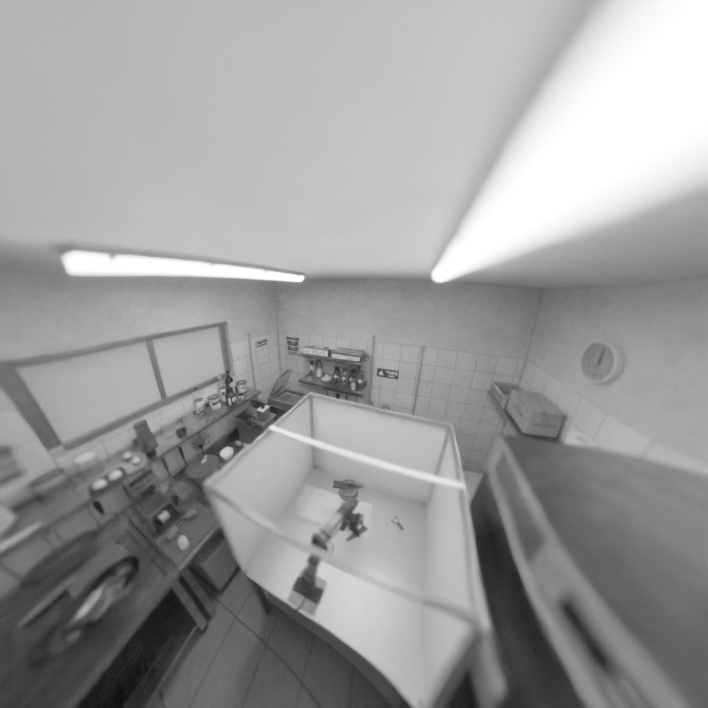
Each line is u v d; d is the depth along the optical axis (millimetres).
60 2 84
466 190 233
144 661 985
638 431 693
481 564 613
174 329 1465
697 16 60
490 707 475
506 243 236
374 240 533
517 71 92
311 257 834
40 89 113
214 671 1042
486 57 87
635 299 755
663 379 647
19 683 722
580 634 304
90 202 231
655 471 520
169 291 1389
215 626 1182
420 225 390
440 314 1931
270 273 1179
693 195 195
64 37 92
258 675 1029
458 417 2122
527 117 110
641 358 714
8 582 826
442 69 93
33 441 799
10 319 721
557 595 336
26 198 224
